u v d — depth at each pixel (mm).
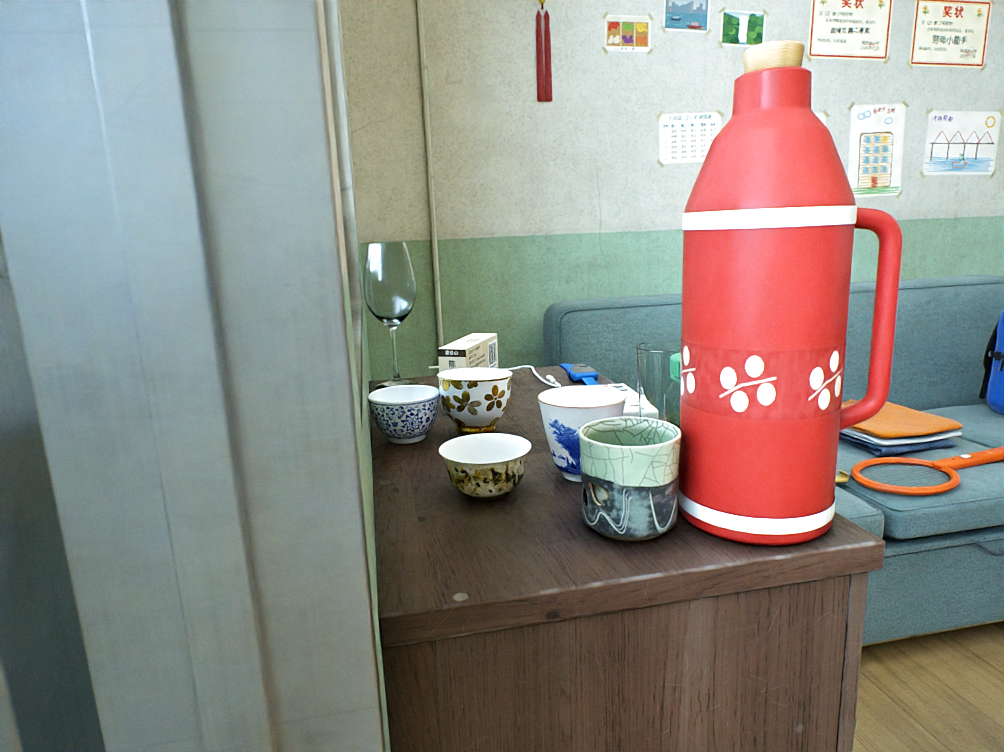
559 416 612
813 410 475
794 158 446
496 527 550
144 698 294
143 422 270
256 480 284
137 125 237
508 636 457
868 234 2303
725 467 497
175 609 289
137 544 279
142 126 237
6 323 323
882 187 2275
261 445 281
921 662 1577
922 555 1514
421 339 2060
